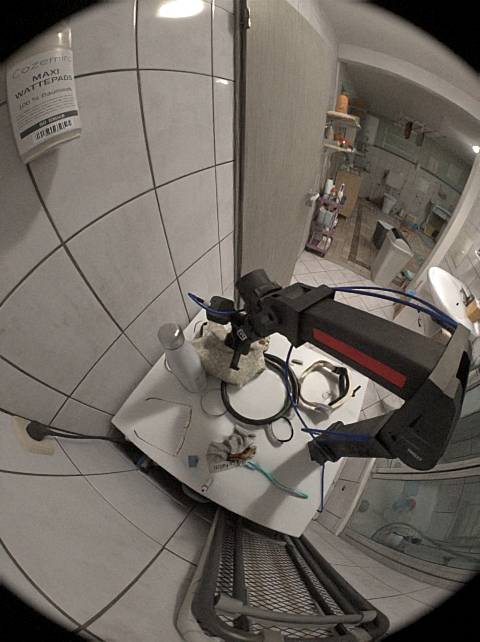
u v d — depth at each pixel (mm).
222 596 72
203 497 420
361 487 695
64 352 293
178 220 419
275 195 717
